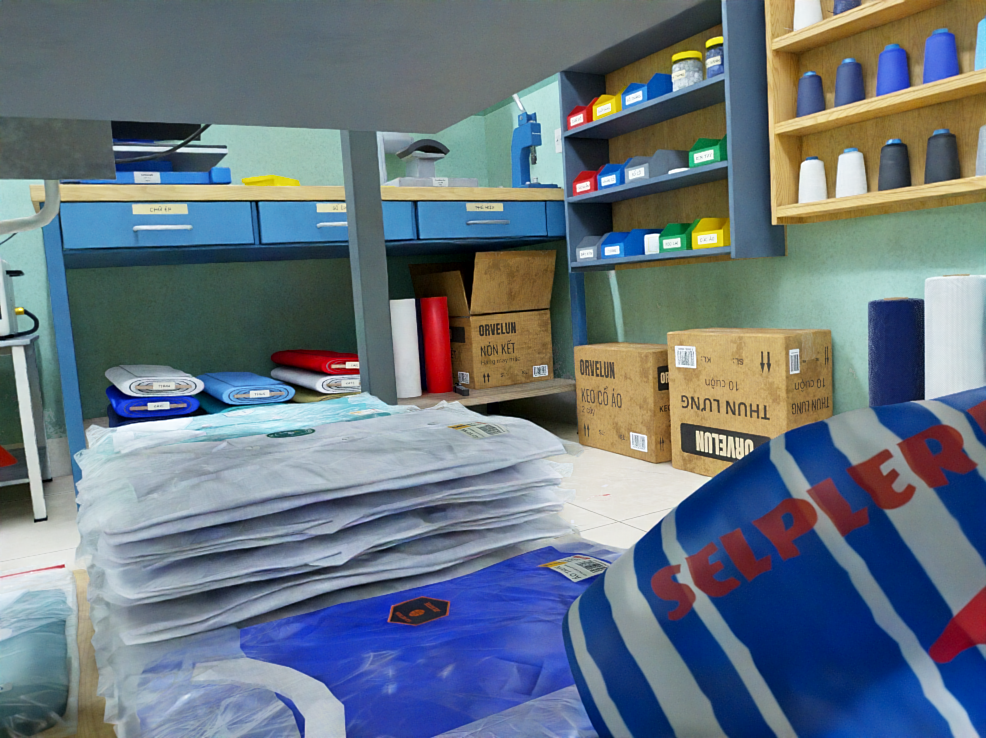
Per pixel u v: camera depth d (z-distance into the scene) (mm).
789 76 1674
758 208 1726
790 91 1679
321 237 1973
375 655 373
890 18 1470
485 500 576
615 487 1802
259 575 473
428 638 389
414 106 681
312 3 428
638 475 1899
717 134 1921
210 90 586
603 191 2085
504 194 2228
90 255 1797
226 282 2522
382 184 2477
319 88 602
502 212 2233
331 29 472
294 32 473
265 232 1902
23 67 500
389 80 593
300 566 488
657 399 1993
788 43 1603
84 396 2335
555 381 2499
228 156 2500
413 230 2115
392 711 318
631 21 492
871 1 1523
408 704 323
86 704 590
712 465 1825
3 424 2232
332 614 425
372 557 527
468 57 548
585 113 2120
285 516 492
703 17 1817
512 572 488
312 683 348
